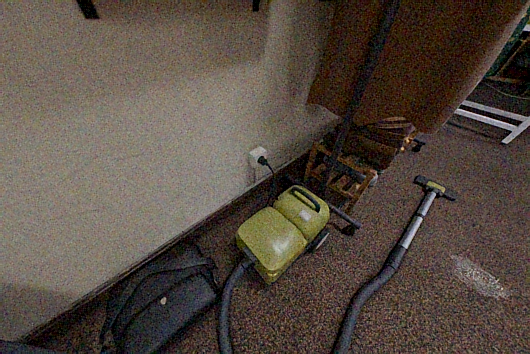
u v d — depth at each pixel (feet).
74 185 1.296
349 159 2.388
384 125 2.836
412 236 2.519
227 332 1.795
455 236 2.626
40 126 1.031
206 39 1.361
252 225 2.091
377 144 2.288
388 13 1.259
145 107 1.332
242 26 1.488
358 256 2.430
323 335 1.858
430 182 3.279
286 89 2.267
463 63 1.322
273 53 1.840
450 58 1.392
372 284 2.100
